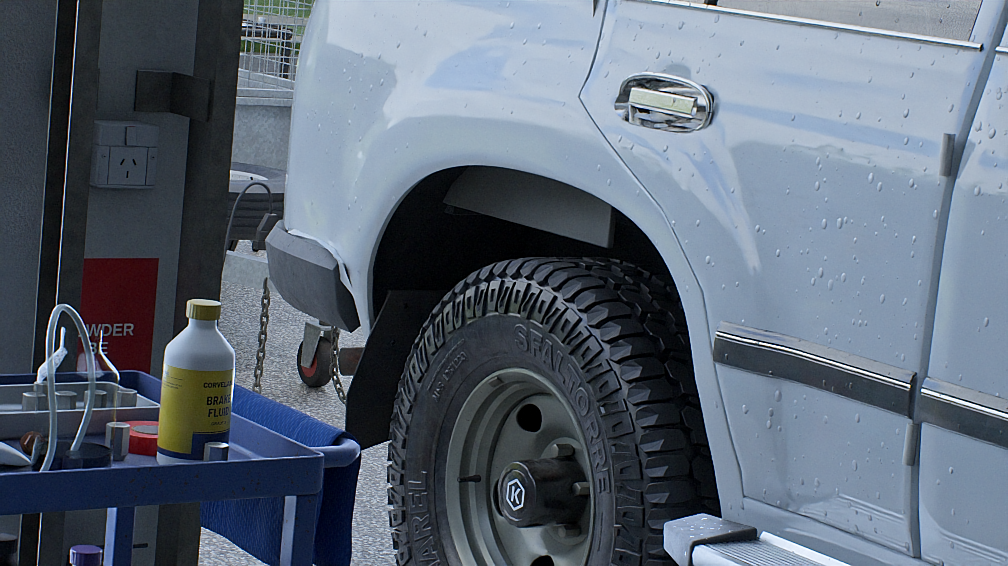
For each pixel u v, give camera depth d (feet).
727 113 12.968
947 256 11.645
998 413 11.339
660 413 13.487
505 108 14.345
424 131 14.983
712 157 12.980
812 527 12.596
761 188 12.699
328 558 8.892
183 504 10.028
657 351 13.778
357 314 15.998
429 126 14.946
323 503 8.947
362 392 15.682
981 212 11.483
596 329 13.804
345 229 15.741
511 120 14.278
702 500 13.560
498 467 15.022
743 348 12.634
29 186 9.765
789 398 12.527
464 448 15.015
